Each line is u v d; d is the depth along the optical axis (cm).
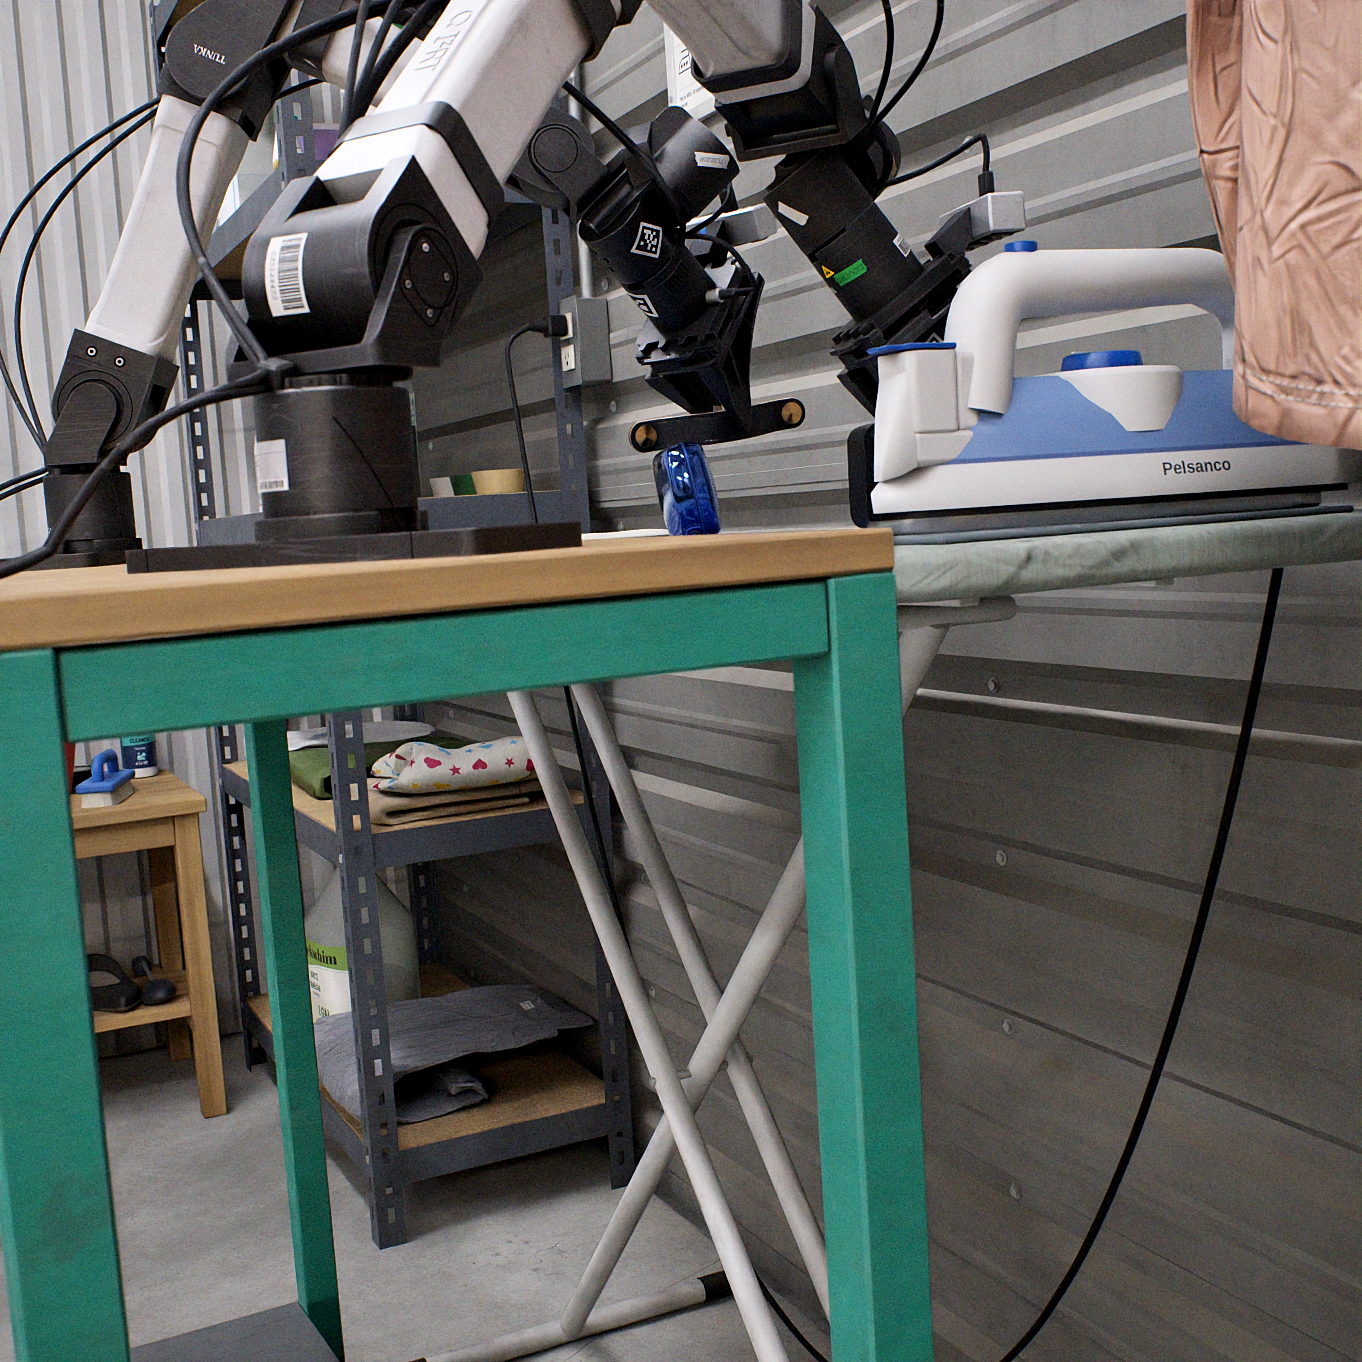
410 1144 202.1
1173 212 113.0
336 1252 200.0
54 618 46.6
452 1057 210.8
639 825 150.9
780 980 177.2
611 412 206.4
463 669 52.9
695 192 119.4
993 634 136.6
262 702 49.8
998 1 127.4
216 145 116.2
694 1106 139.3
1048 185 124.5
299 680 50.3
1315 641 105.6
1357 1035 105.6
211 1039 249.0
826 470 157.6
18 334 125.1
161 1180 226.1
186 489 281.5
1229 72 69.3
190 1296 190.5
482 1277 190.9
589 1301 166.6
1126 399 84.1
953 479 82.0
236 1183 223.5
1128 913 126.6
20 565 59.4
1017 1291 142.7
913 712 148.6
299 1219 144.3
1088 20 118.6
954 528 81.8
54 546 60.5
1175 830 119.1
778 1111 180.7
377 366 62.8
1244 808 112.7
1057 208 123.5
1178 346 113.9
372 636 51.4
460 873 277.4
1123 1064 130.0
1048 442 83.2
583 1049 238.3
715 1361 168.5
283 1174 225.7
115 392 117.3
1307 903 108.4
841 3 149.4
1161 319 115.5
